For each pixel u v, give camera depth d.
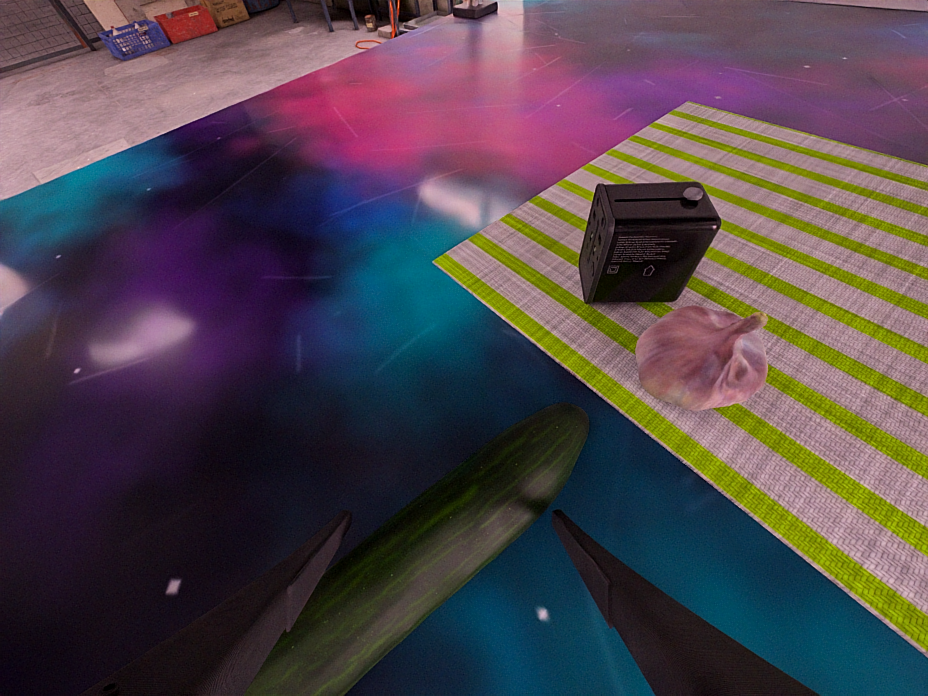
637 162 0.326
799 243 0.250
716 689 0.065
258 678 0.115
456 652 0.143
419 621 0.132
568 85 0.441
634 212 0.187
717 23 0.515
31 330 0.276
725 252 0.252
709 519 0.161
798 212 0.268
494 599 0.152
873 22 0.465
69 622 0.162
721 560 0.152
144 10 4.131
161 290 0.289
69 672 0.151
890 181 0.279
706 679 0.067
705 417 0.186
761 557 0.152
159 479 0.197
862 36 0.443
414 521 0.137
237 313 0.265
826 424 0.178
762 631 0.138
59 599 0.167
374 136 0.410
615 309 0.232
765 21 0.502
